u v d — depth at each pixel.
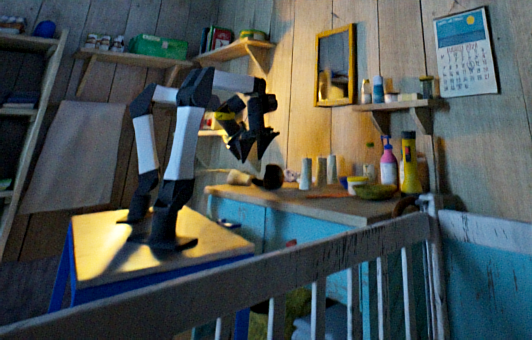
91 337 0.350
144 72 2.459
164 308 0.398
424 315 0.956
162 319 0.394
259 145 1.168
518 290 0.645
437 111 1.337
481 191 1.154
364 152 1.529
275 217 1.137
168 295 0.404
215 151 2.424
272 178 1.316
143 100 1.302
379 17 1.672
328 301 1.442
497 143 1.157
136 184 2.257
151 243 0.890
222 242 0.912
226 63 2.643
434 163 1.299
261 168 2.009
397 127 1.444
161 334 0.390
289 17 2.207
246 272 0.471
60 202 1.908
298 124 1.884
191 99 1.039
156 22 2.603
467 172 1.201
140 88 2.416
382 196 1.106
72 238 0.993
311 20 2.041
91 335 0.350
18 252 1.820
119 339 0.364
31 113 1.713
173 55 2.372
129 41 2.442
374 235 0.650
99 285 0.699
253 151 2.000
